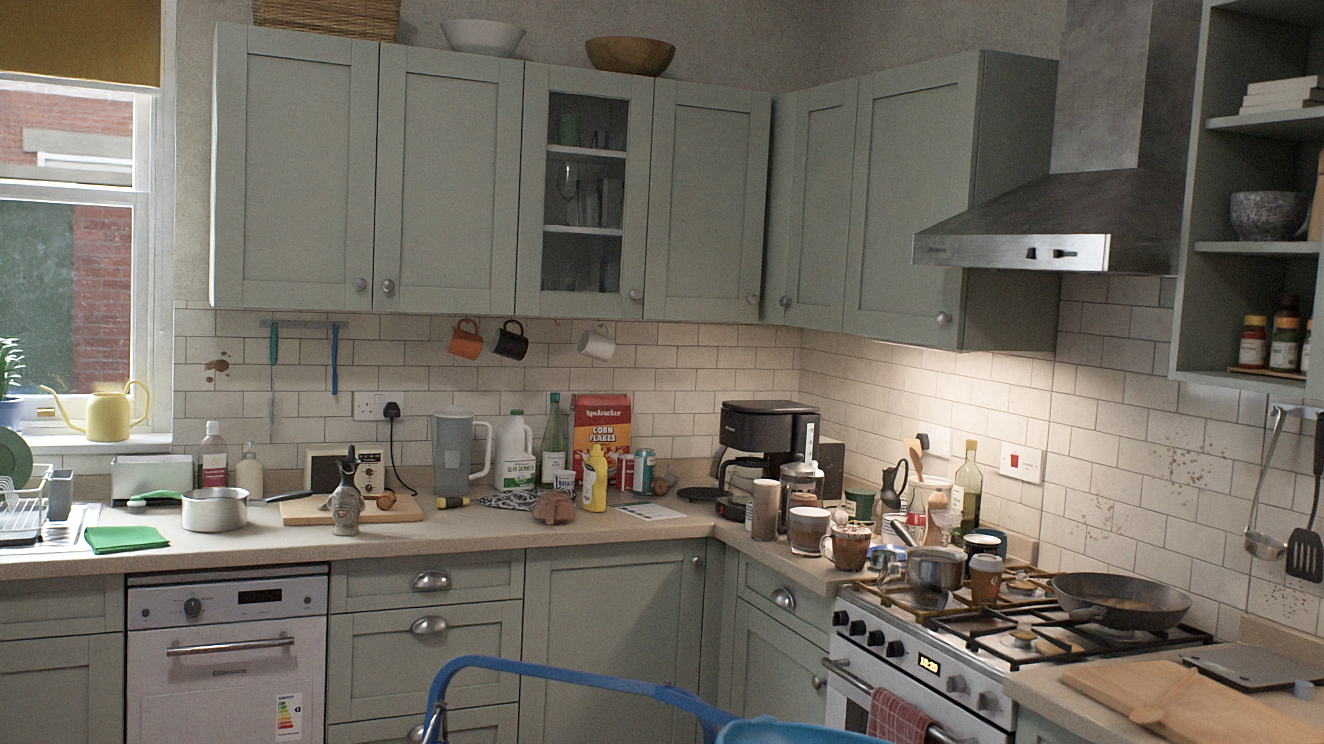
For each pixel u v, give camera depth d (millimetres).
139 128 3177
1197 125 2068
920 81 2800
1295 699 1975
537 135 3111
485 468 3286
